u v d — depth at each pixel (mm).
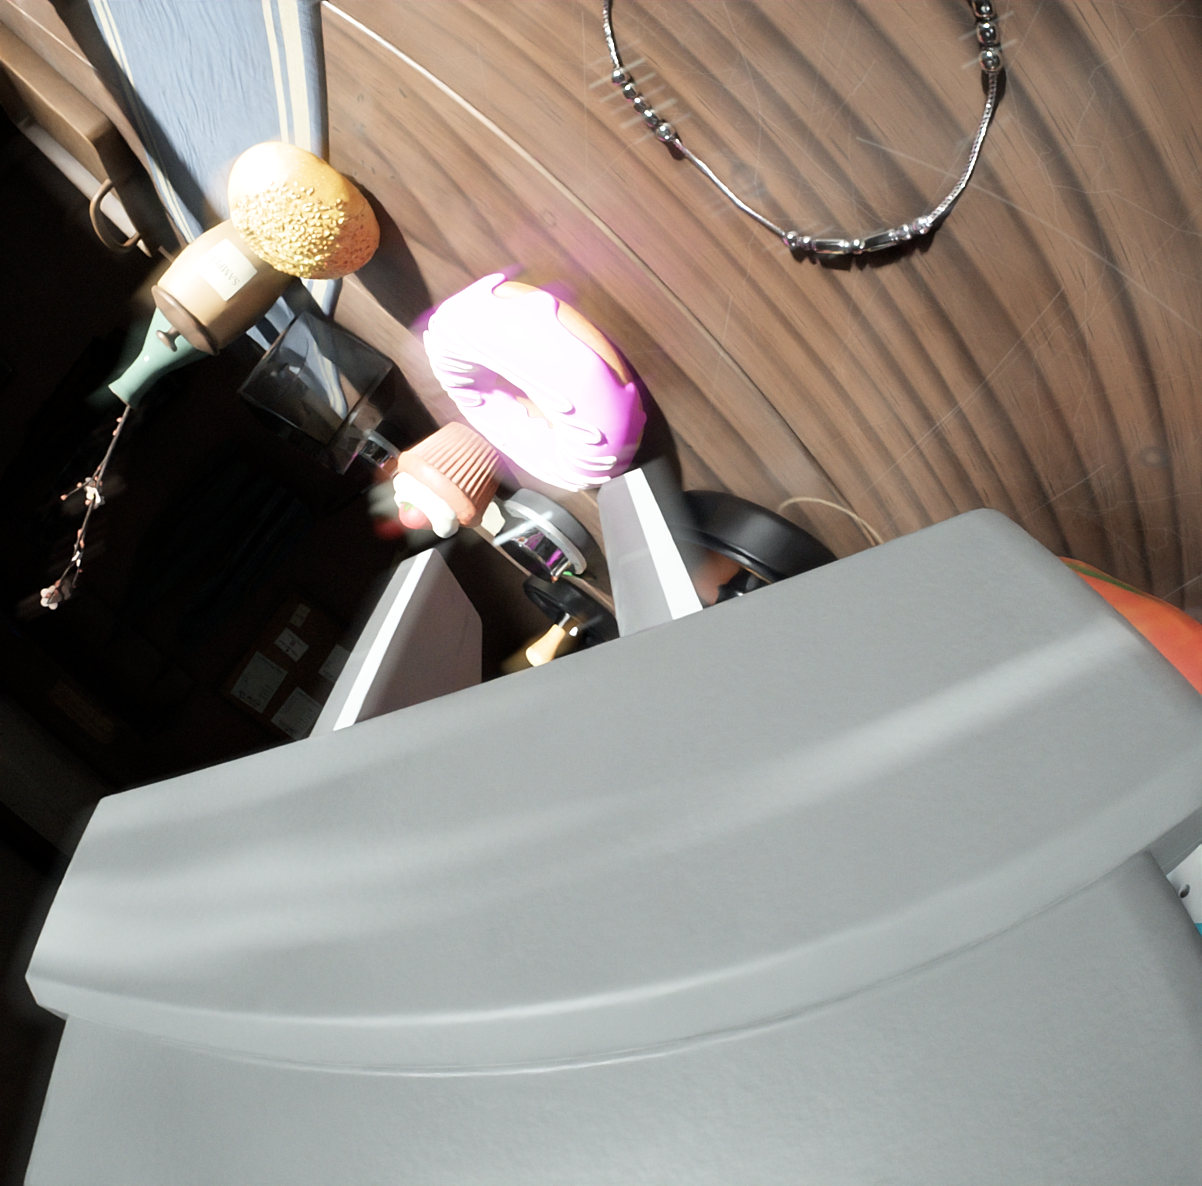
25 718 1319
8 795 1168
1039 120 53
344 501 1738
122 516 1521
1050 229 68
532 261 172
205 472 1552
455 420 364
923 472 144
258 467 1729
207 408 1633
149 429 1545
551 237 156
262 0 100
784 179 96
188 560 1544
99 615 1476
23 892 1162
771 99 81
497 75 107
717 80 83
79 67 174
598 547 407
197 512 1519
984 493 133
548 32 89
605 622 560
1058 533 123
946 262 89
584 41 88
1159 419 77
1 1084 553
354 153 164
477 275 198
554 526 371
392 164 160
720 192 109
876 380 129
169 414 1573
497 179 144
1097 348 78
